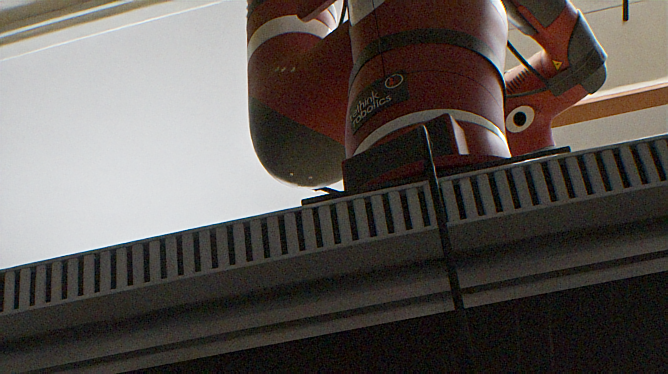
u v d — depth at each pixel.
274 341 0.887
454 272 0.747
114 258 0.872
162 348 0.897
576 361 1.008
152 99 3.121
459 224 0.801
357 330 0.954
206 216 3.536
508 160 0.851
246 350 0.971
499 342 0.977
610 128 3.272
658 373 1.031
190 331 0.871
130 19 2.807
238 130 3.234
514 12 1.474
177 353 0.895
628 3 3.307
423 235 0.810
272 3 1.341
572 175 0.797
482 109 0.952
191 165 3.345
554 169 0.804
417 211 0.817
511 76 1.580
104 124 3.191
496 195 0.810
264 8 1.345
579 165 0.804
